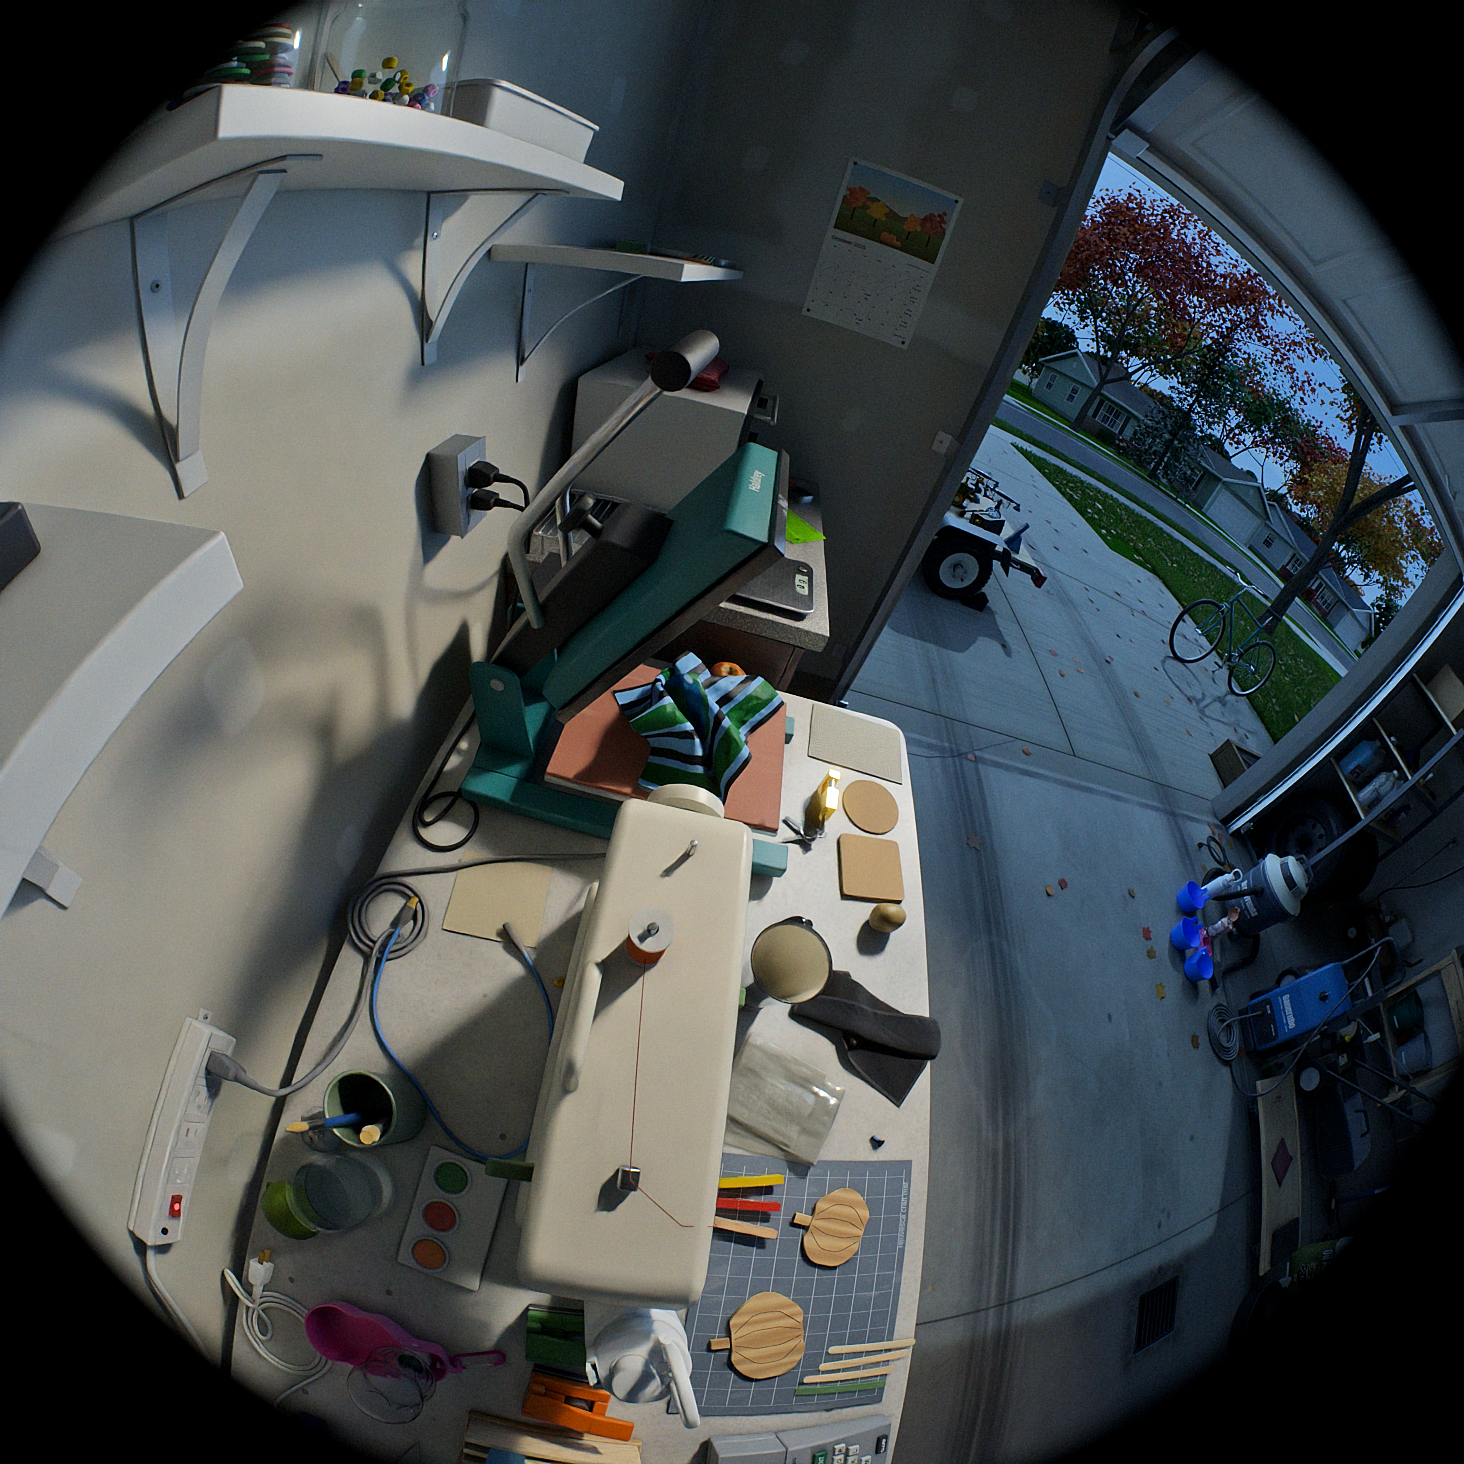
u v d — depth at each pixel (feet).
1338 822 5.169
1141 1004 4.584
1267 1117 3.168
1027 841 5.960
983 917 5.092
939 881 5.302
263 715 1.162
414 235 1.009
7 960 0.300
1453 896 3.484
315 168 0.397
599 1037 0.933
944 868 5.430
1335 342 1.834
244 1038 1.079
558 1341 0.789
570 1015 0.963
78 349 0.298
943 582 9.309
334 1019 1.420
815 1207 1.356
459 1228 1.062
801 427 4.167
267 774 1.217
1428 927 3.981
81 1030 0.454
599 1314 0.684
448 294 1.214
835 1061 1.783
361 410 1.198
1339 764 5.333
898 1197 1.409
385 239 0.913
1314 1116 3.233
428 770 2.224
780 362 3.764
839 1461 0.513
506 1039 1.585
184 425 0.594
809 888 2.296
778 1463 0.513
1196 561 24.704
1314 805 5.804
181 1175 0.566
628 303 3.218
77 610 0.228
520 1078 1.505
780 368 3.803
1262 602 27.966
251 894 1.169
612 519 1.601
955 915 5.049
